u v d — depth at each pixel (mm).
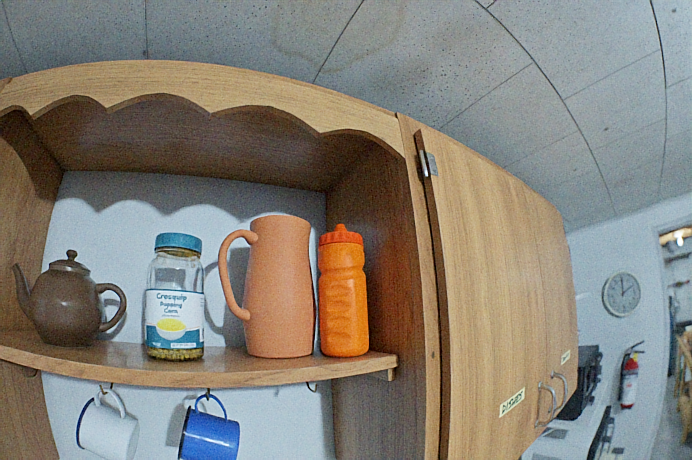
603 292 1062
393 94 431
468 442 283
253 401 459
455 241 337
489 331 339
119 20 163
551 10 172
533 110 415
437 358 305
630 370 739
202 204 493
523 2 181
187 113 309
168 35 233
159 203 448
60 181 321
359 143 438
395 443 324
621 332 906
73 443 235
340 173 542
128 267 396
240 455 414
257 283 360
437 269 328
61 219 324
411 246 338
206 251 481
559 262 574
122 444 191
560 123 430
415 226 333
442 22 260
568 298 578
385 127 350
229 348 429
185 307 286
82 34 143
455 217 349
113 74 175
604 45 178
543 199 656
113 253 384
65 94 139
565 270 598
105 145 314
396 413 333
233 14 234
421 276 319
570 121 411
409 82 398
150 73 201
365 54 337
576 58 240
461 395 290
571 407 605
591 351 733
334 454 504
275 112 280
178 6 190
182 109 298
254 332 347
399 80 394
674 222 591
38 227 264
